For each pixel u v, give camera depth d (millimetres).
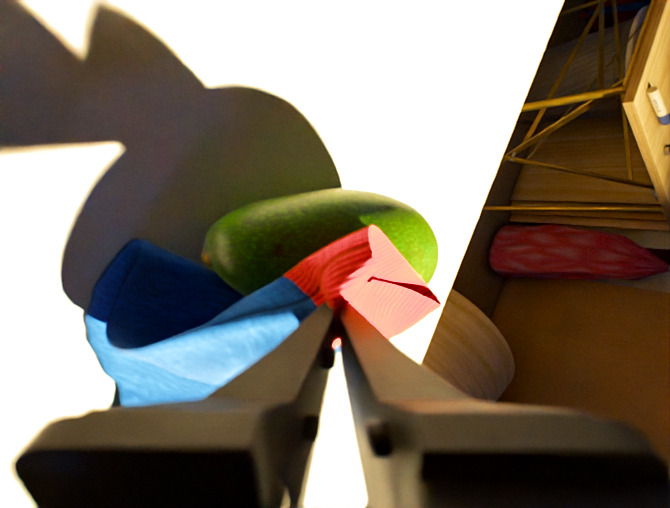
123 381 153
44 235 133
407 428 53
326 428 231
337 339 121
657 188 933
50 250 134
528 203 1862
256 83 174
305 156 196
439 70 253
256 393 72
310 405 85
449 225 283
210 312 166
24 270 131
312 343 92
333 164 208
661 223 1539
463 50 267
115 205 145
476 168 296
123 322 144
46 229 133
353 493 254
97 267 144
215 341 128
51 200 133
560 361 1698
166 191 156
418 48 238
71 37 130
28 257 131
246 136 175
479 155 296
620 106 1468
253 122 176
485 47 282
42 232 132
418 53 239
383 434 63
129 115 144
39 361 137
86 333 145
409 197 251
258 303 129
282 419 61
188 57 155
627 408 1512
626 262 1525
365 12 208
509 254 1736
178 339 126
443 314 1363
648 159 841
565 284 1815
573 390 1630
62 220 135
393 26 223
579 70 1474
